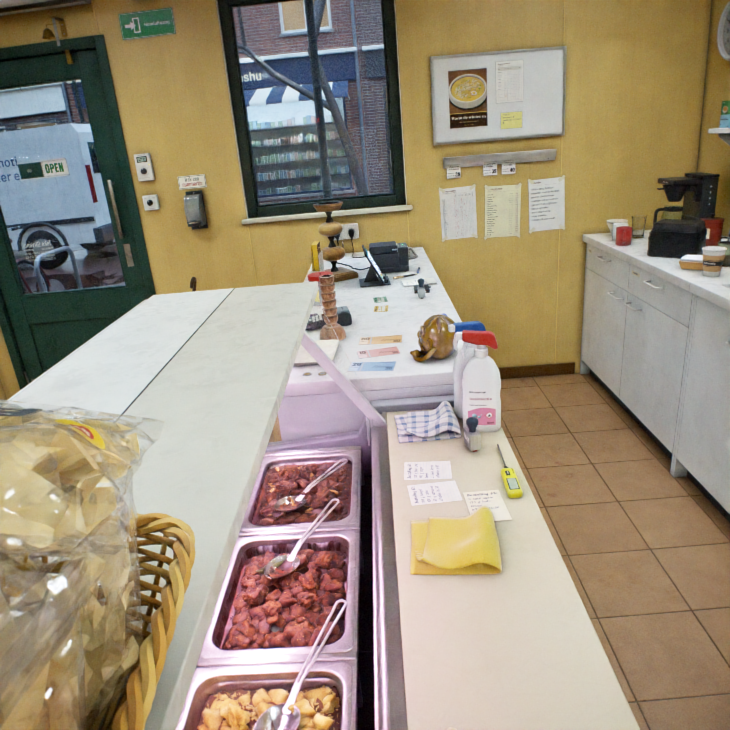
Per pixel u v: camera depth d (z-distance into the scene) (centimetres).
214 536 53.4
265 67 1062.9
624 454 279.6
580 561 213.5
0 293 360.6
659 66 309.7
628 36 304.6
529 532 106.6
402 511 116.2
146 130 324.9
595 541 223.1
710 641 174.4
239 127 326.4
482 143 325.8
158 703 37.0
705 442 228.8
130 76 314.7
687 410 241.4
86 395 89.2
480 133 322.7
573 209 338.3
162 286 357.9
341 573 115.6
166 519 41.2
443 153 328.0
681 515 232.5
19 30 306.2
